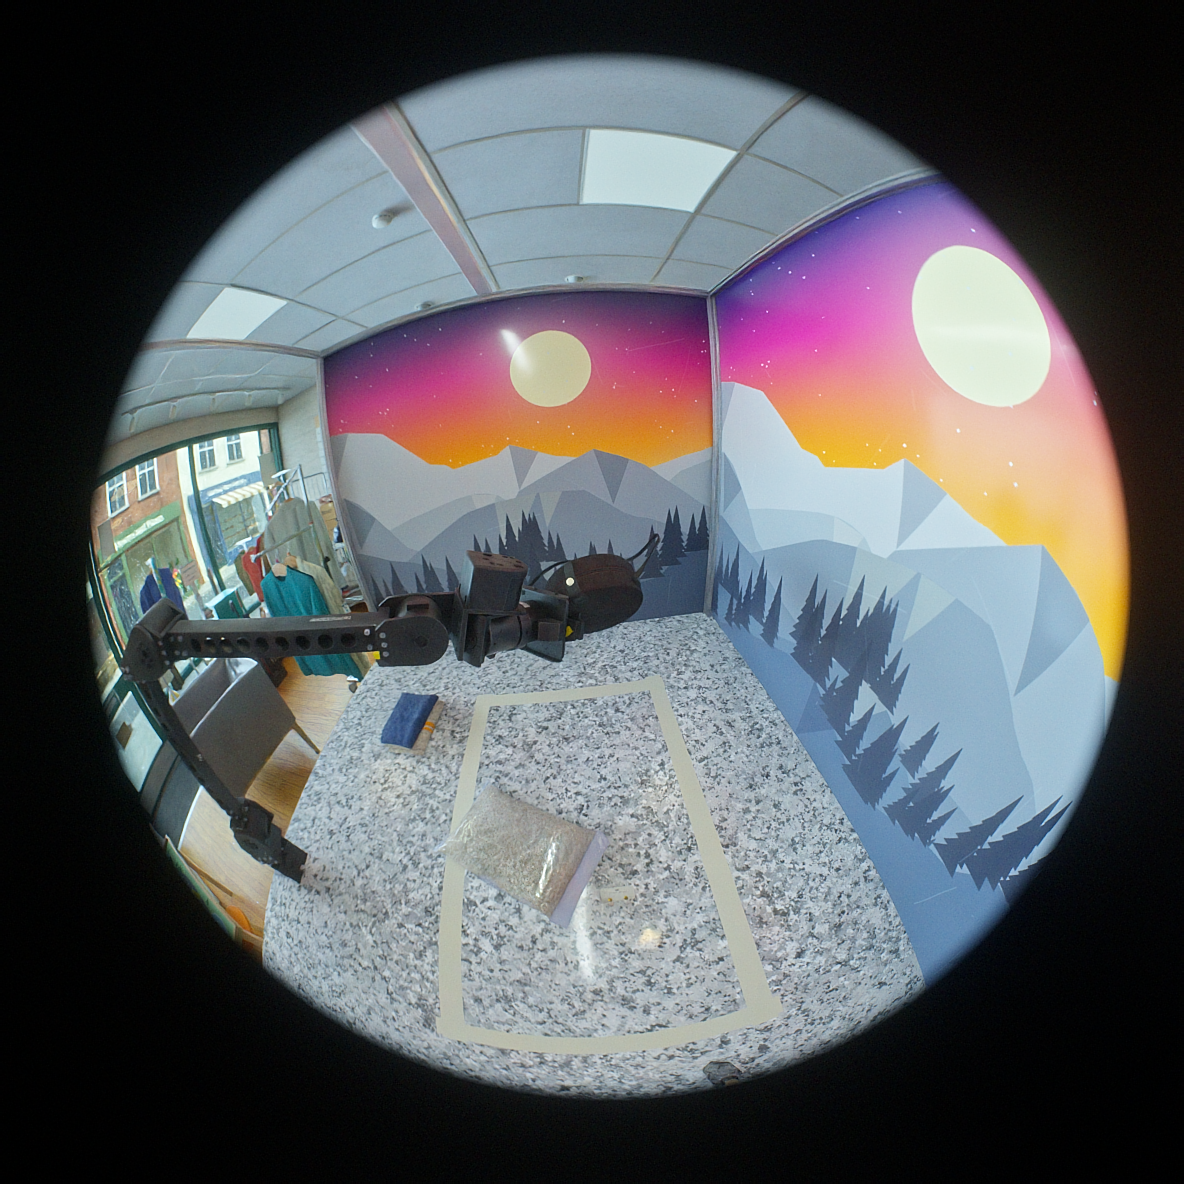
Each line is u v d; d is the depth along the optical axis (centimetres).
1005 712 12.2
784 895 26.7
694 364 70.7
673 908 29.1
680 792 48.9
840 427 37.5
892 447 28.7
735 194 63.3
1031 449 8.2
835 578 44.7
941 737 21.3
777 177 41.9
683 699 70.6
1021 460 9.9
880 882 21.0
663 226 101.9
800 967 13.4
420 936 20.2
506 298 57.0
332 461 66.0
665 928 26.0
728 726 61.6
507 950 21.9
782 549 59.8
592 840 41.4
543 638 38.6
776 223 78.6
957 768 17.1
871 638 36.8
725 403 72.3
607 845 39.9
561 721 66.8
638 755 57.6
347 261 68.0
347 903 20.2
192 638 12.6
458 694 74.2
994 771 11.0
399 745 55.2
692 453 81.5
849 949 12.3
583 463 79.3
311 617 23.5
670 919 27.4
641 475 82.6
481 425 71.2
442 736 61.4
